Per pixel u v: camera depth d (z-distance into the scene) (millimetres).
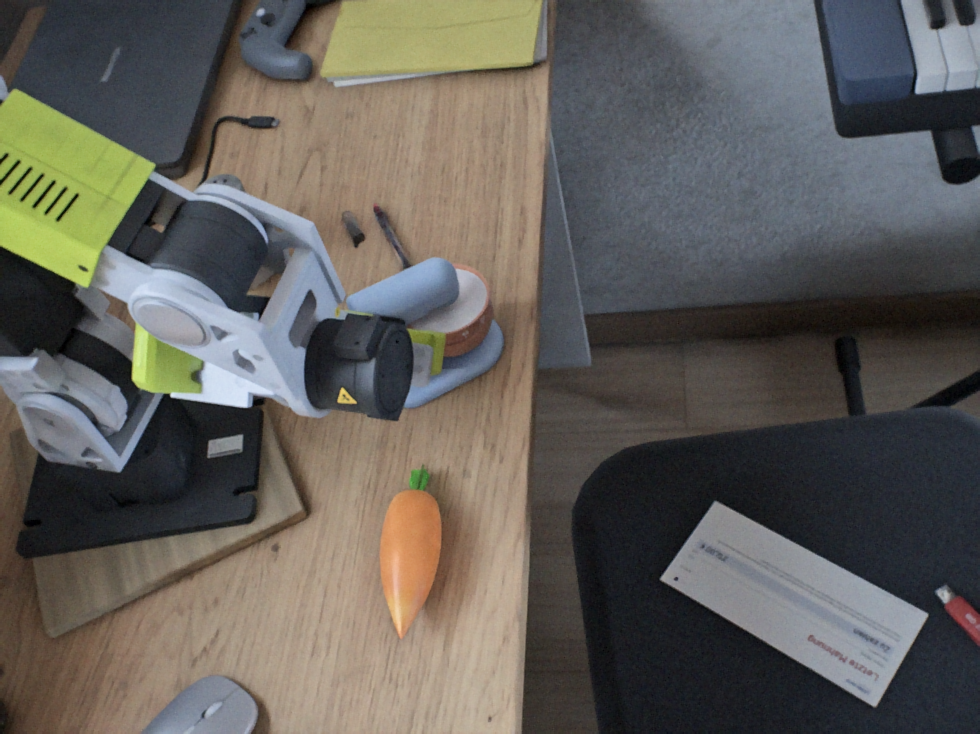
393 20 1131
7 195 535
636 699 954
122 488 790
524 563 756
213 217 574
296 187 1030
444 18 1118
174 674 748
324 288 626
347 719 707
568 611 1517
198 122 1100
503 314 891
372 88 1101
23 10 1348
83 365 701
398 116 1067
